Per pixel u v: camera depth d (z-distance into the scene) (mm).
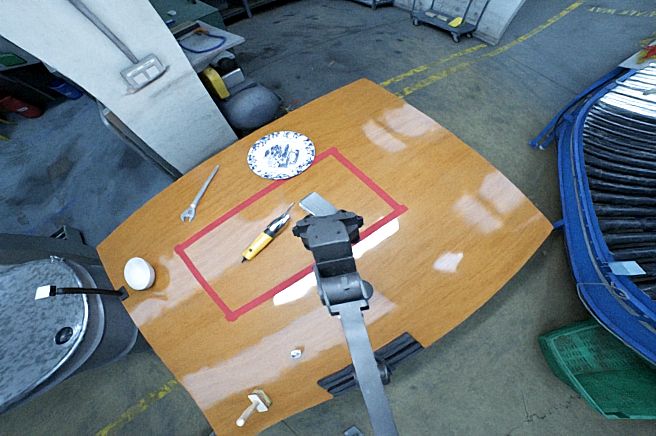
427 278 893
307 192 1036
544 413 1188
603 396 1116
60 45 614
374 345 821
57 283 857
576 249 1135
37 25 580
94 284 899
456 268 897
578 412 1187
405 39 2488
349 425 1233
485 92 2123
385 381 567
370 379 337
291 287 913
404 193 1010
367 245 950
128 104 890
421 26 2633
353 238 612
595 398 1206
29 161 2283
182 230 1014
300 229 574
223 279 935
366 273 916
